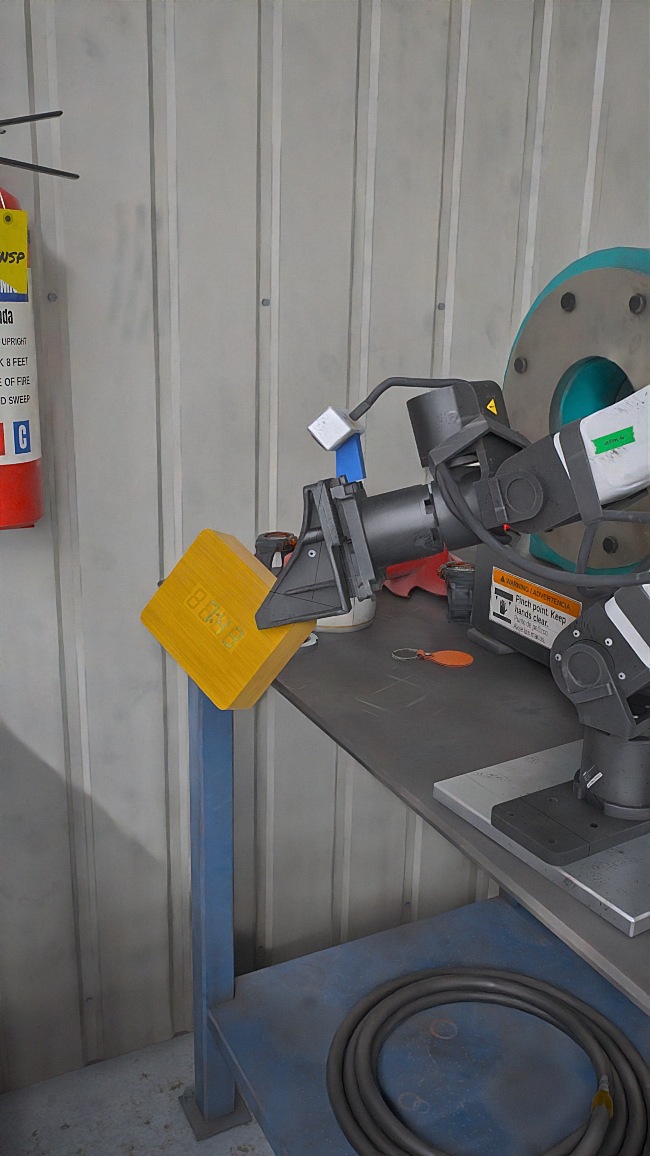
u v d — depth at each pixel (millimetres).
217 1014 1394
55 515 1326
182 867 1571
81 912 1508
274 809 1616
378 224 1427
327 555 731
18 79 1161
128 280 1282
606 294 796
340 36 1327
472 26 1413
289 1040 1348
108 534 1360
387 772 774
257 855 1636
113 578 1381
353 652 1035
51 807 1429
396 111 1394
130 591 1398
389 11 1350
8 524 1150
